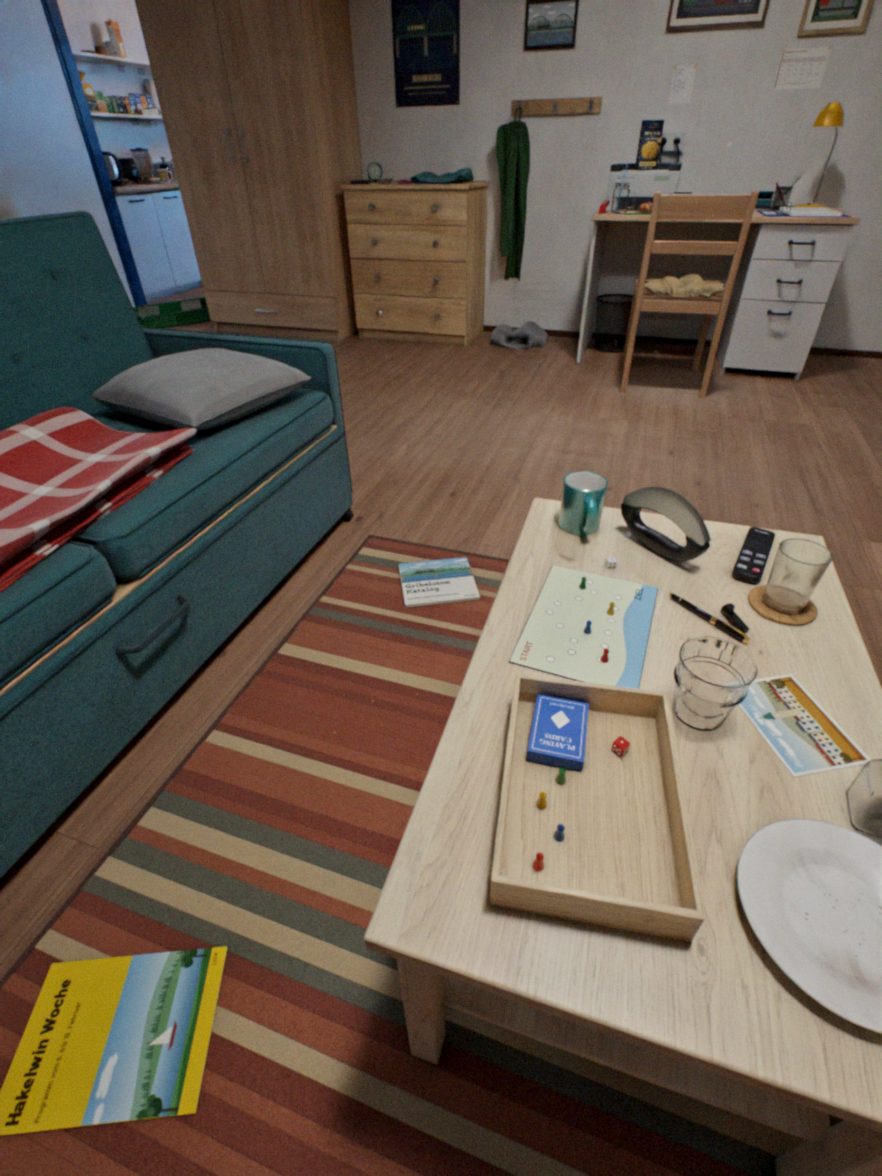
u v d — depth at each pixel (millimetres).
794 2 2690
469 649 1458
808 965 507
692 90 2974
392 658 1437
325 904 970
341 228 3585
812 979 497
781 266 2808
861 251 3120
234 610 1448
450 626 1530
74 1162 726
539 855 574
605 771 676
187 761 1203
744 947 531
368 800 1124
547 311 3809
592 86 3092
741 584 968
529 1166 717
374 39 3282
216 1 2949
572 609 918
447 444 2483
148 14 3081
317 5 2978
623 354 3278
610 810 636
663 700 706
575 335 3826
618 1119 750
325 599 1631
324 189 3338
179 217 5066
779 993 502
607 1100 765
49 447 1278
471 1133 742
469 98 3295
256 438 1468
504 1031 827
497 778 678
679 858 577
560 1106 761
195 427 1391
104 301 1712
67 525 1083
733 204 2414
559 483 2179
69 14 4396
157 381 1459
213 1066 800
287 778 1167
